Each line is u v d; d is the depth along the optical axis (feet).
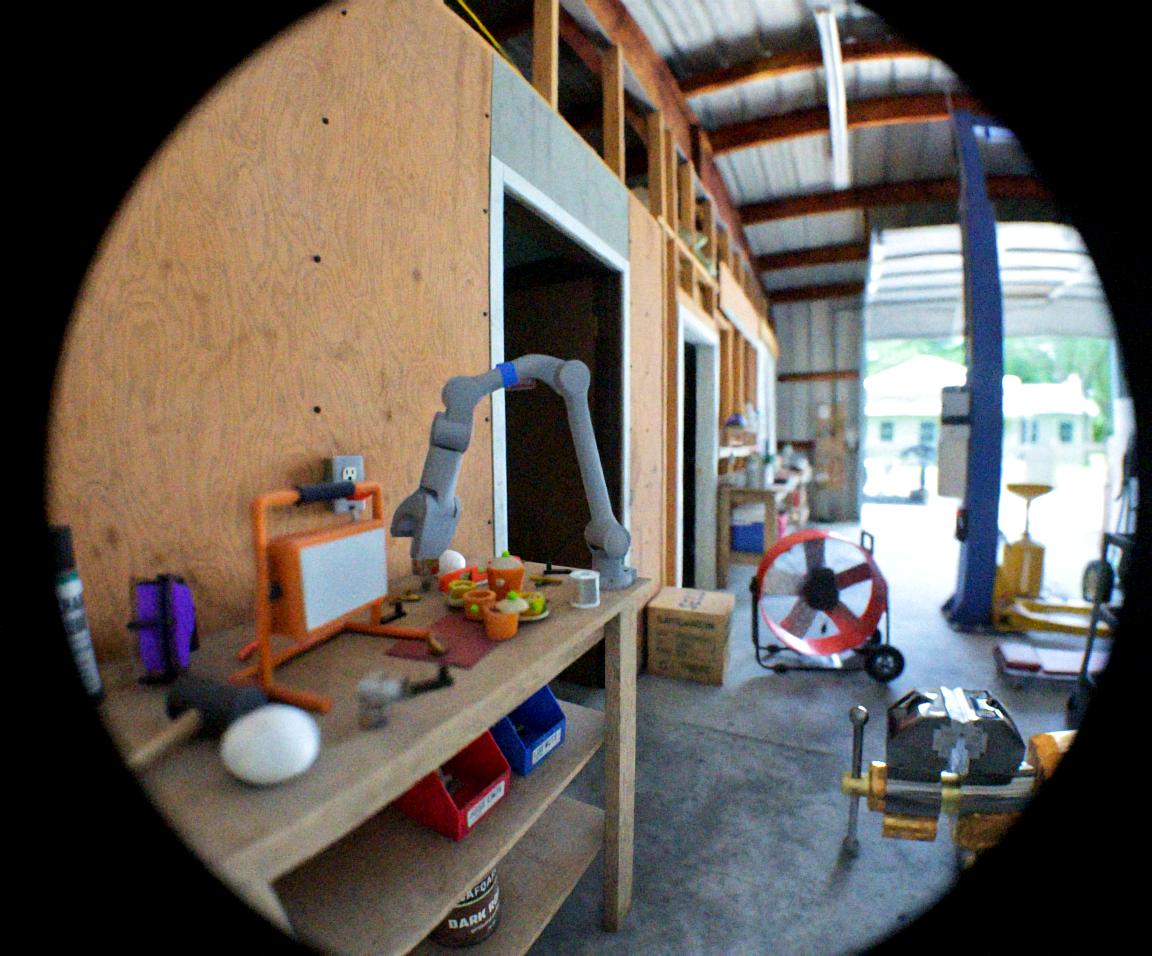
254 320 2.575
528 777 2.914
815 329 24.297
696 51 9.939
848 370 23.718
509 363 2.987
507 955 2.439
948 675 7.566
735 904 3.695
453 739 1.996
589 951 3.289
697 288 12.829
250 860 0.997
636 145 14.093
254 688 1.509
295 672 1.995
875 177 14.567
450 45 3.726
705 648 7.786
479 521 4.408
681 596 8.597
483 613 2.640
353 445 3.223
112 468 1.969
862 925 3.247
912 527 21.867
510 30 8.350
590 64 7.434
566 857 3.257
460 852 2.283
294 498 1.846
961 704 3.669
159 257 2.078
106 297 1.865
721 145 13.195
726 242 14.002
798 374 24.858
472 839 2.378
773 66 9.940
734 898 3.762
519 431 8.055
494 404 4.528
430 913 1.893
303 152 2.721
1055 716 5.772
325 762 1.398
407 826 2.445
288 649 2.107
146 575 2.116
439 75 3.660
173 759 1.294
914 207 15.937
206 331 2.342
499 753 2.753
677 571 9.901
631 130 13.400
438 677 1.963
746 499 12.750
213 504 2.423
